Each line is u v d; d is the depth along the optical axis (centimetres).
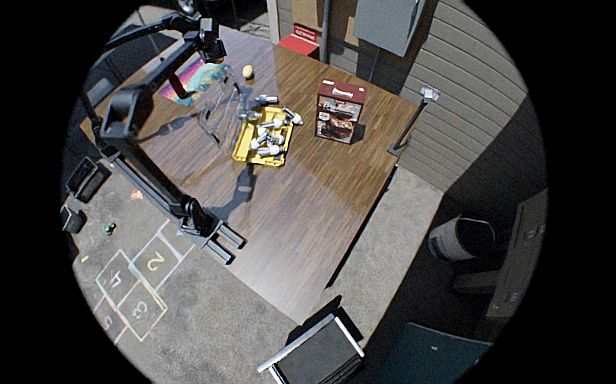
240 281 164.2
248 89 126.0
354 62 153.4
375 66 140.5
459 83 117.4
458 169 165.5
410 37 106.1
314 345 127.4
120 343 139.1
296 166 104.3
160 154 107.1
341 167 104.2
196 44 65.0
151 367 134.3
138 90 43.8
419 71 128.4
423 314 153.8
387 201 192.3
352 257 172.3
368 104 121.4
